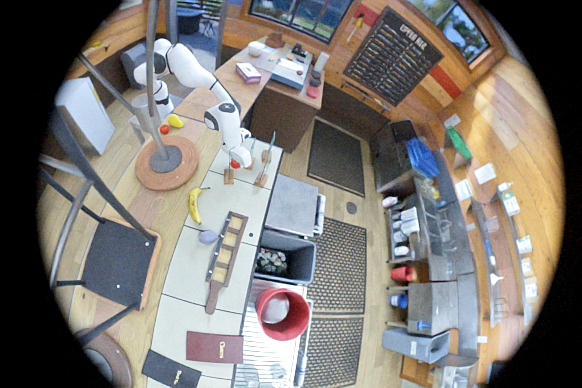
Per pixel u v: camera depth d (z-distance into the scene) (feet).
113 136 4.729
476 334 3.319
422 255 5.661
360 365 4.905
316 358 4.601
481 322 3.386
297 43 5.865
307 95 5.570
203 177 2.470
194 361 1.392
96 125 3.607
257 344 2.331
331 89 8.379
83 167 0.492
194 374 1.283
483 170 5.067
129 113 5.380
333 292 5.896
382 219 8.570
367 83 7.581
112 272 1.326
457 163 6.152
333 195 7.887
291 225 3.545
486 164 4.957
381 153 9.350
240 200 2.569
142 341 1.224
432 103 7.534
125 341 1.110
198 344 1.496
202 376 1.330
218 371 1.441
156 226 1.907
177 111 2.737
